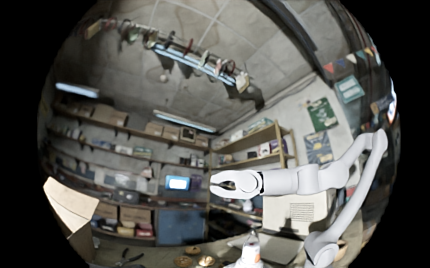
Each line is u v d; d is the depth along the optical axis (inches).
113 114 74.85
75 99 61.81
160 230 59.42
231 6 27.74
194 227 71.43
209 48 45.40
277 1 16.67
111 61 44.14
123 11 21.85
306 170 8.78
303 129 50.61
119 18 24.20
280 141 44.30
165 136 94.81
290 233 17.00
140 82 62.53
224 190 10.62
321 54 37.72
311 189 7.98
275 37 37.23
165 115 74.48
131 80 60.01
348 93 32.62
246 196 9.63
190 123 83.95
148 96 75.36
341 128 34.49
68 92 52.83
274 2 17.22
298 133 52.62
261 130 54.75
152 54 46.12
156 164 95.55
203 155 123.40
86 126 67.61
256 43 41.45
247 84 41.62
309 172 8.57
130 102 80.38
